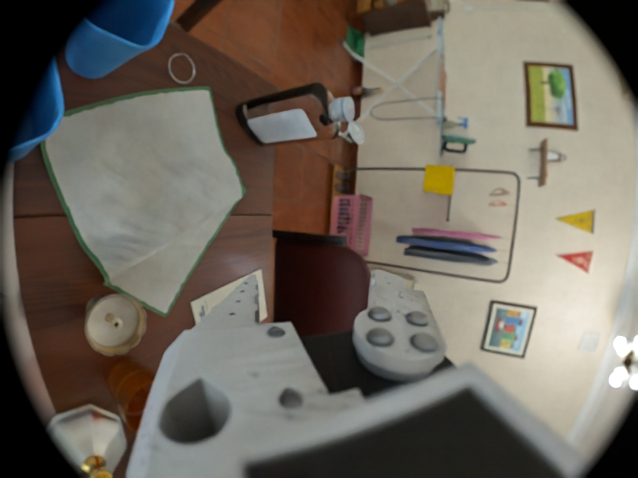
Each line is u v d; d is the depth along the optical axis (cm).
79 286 17.8
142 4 12.9
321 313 71.8
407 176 218.1
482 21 167.2
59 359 15.9
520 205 176.9
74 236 17.1
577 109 142.7
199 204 27.4
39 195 13.9
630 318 129.8
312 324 74.2
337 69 195.7
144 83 20.1
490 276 193.0
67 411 15.5
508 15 155.2
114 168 19.1
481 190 190.3
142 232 22.0
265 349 5.2
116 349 18.0
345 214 222.8
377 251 238.5
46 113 10.2
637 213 128.5
